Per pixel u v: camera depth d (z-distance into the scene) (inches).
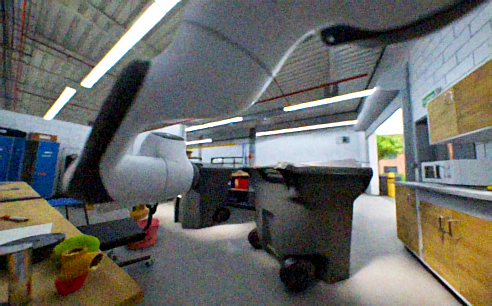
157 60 5.21
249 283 38.62
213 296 34.42
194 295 34.59
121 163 7.78
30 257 8.51
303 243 36.83
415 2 3.78
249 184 114.17
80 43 139.52
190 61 4.90
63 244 11.74
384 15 4.25
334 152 288.60
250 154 376.41
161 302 32.60
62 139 148.51
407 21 4.35
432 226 40.64
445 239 36.15
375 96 120.12
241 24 4.34
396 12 4.10
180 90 5.29
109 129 5.69
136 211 16.80
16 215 23.58
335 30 5.85
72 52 147.25
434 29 4.58
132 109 5.44
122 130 5.91
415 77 91.51
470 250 29.74
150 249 54.04
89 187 6.88
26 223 20.34
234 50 4.73
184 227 73.33
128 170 7.97
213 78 5.19
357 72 170.32
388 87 105.18
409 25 4.41
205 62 4.89
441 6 3.91
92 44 140.38
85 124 364.43
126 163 8.09
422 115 85.58
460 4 3.82
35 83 207.36
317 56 148.01
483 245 27.19
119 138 6.11
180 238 63.16
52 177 131.54
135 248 53.77
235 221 85.75
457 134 46.27
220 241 61.20
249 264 46.49
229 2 4.11
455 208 33.07
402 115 100.22
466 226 30.50
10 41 138.65
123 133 6.01
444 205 36.22
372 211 114.56
